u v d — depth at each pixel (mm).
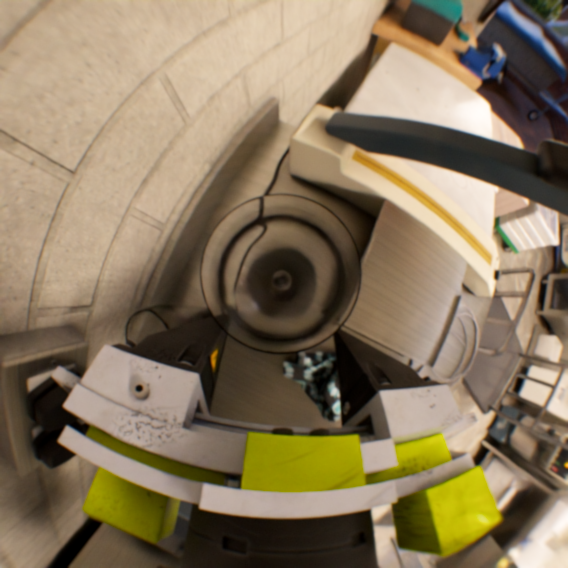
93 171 98
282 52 181
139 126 111
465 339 301
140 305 255
